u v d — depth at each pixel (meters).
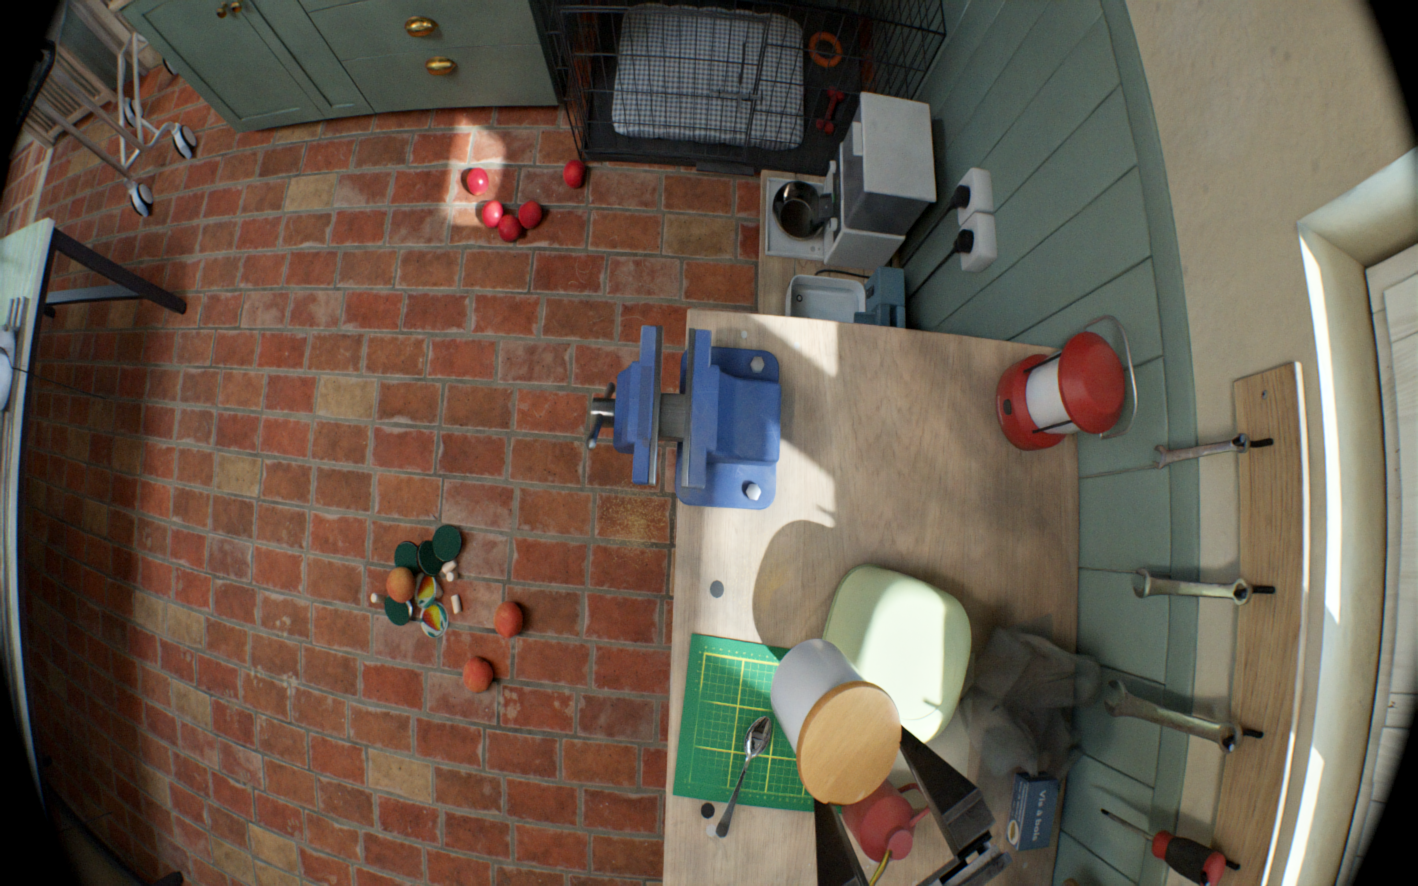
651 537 1.572
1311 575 0.349
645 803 1.478
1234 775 0.387
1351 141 0.279
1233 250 0.468
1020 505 0.740
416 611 1.505
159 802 1.325
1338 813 0.301
